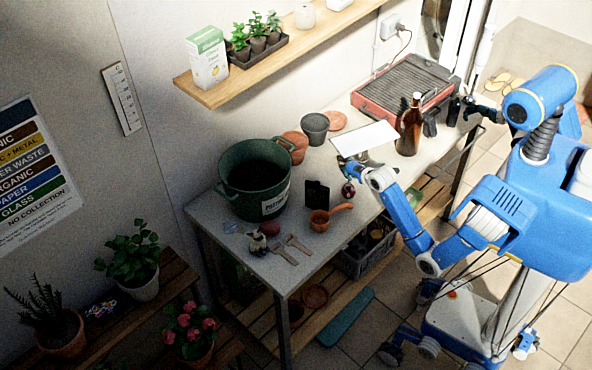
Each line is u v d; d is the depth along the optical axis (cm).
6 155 134.0
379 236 250.3
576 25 334.8
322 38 175.4
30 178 142.9
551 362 242.1
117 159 163.0
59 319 156.8
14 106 128.7
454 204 287.9
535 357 243.9
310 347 250.0
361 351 248.0
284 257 181.3
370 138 203.1
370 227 265.4
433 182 287.4
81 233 168.5
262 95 199.1
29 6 119.4
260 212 185.7
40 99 133.4
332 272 253.3
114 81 145.9
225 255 217.4
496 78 379.2
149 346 235.5
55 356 174.8
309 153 214.8
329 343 248.1
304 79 213.8
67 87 137.2
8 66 123.1
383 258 255.8
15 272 157.2
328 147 216.8
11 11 117.1
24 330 172.8
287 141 191.8
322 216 190.4
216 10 160.4
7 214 143.6
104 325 181.8
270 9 177.5
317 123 218.8
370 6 186.5
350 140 202.7
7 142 132.3
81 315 184.5
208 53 149.8
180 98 168.8
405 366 242.7
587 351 245.1
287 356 216.8
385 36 235.9
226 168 189.8
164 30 150.2
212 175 202.8
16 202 143.7
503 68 389.3
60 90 136.2
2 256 149.8
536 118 132.1
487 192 138.5
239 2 165.5
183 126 176.7
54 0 122.8
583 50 340.5
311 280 248.7
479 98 234.8
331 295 244.7
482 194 137.9
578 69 350.0
